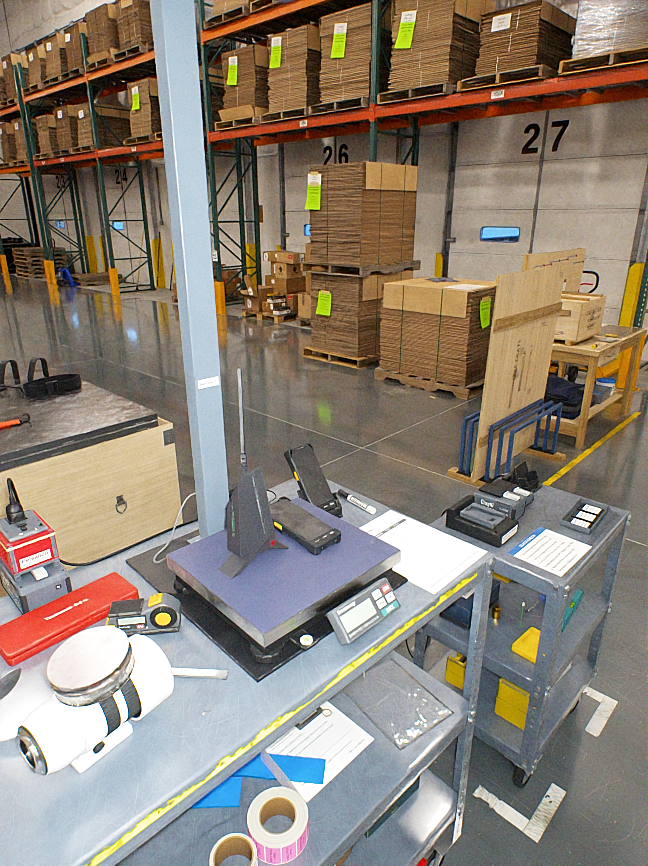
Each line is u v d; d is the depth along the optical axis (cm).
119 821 72.4
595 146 710.6
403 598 114.0
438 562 125.6
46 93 1338.5
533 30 603.0
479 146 811.3
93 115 1227.2
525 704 184.8
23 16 1613.6
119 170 1477.9
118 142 1303.5
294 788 118.8
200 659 98.6
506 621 194.7
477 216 840.6
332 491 157.9
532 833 176.8
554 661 166.3
